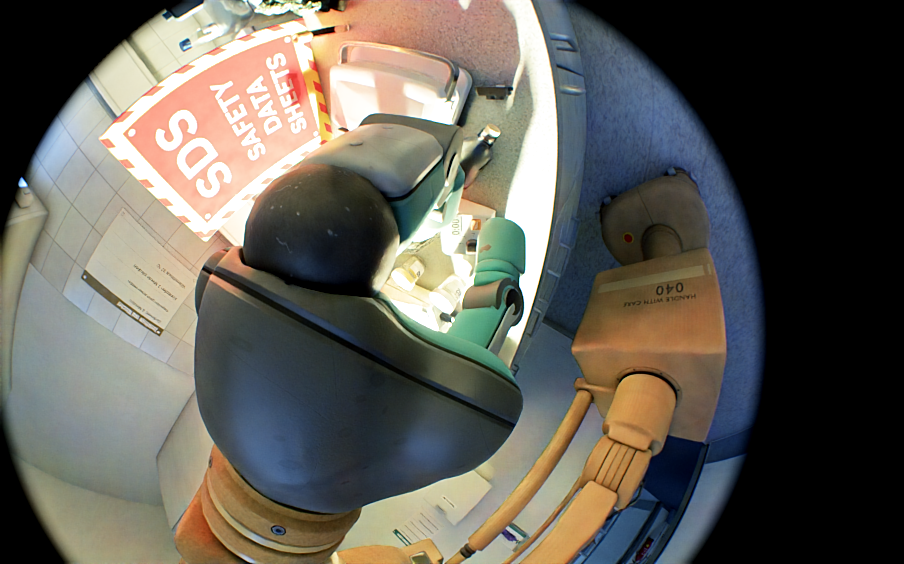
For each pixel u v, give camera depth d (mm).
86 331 256
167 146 132
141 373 430
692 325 115
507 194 221
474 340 83
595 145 394
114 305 308
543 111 102
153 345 434
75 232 149
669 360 159
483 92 117
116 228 243
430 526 1087
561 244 502
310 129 278
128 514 371
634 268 290
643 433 173
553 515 270
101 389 324
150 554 303
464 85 120
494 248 92
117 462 389
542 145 135
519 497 364
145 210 284
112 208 212
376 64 135
